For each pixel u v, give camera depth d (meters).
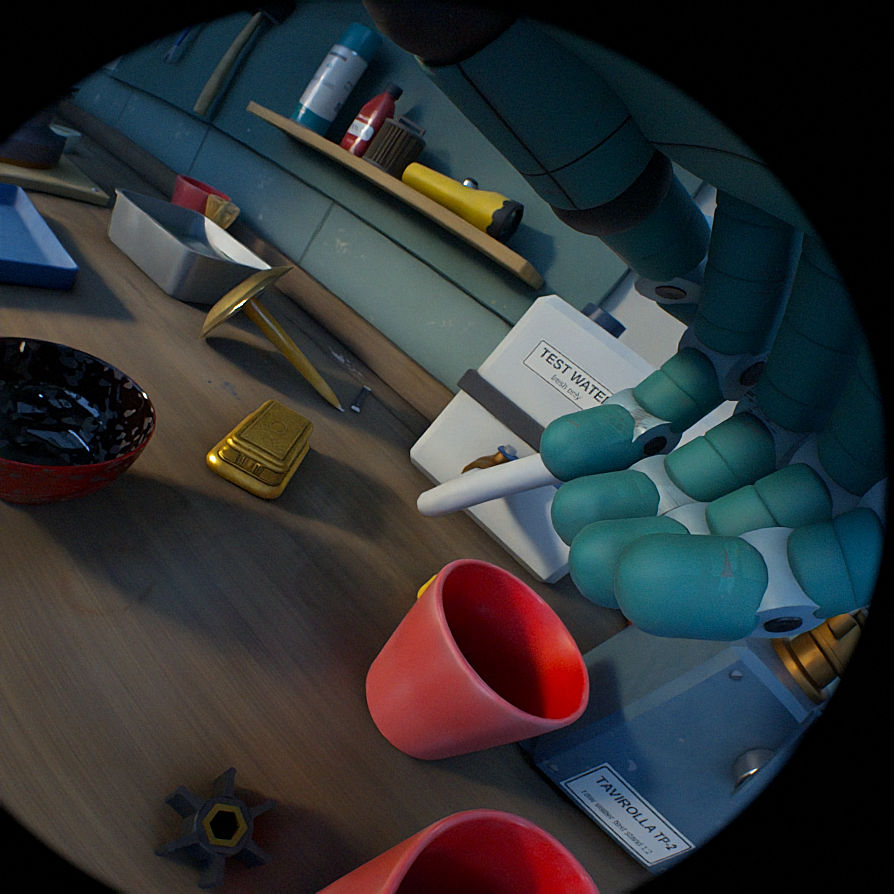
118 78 1.031
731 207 0.075
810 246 0.061
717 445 0.096
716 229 0.083
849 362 0.066
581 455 0.114
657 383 0.110
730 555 0.064
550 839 0.146
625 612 0.073
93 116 1.113
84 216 0.613
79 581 0.223
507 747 0.294
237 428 0.356
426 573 0.401
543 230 0.591
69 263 0.425
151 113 1.001
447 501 0.289
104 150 1.057
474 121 0.067
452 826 0.133
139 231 0.548
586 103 0.056
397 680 0.233
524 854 0.149
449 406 0.525
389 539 0.410
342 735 0.239
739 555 0.064
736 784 0.195
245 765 0.200
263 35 0.761
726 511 0.083
